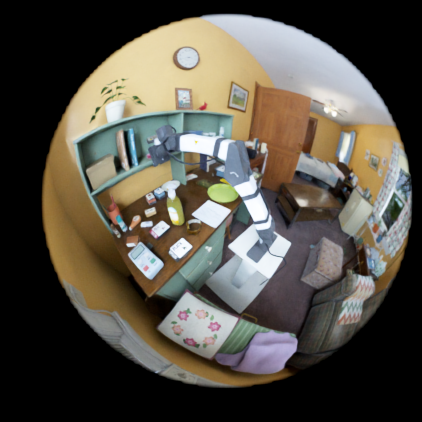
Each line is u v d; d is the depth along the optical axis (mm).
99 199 431
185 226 574
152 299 588
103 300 158
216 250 787
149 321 356
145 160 546
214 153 343
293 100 1259
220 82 821
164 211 638
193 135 358
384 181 579
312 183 3083
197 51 350
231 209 707
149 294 281
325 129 3269
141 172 679
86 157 254
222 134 1116
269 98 1443
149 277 317
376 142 695
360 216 1161
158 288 315
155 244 464
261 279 1015
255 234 584
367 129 930
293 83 1479
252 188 369
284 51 456
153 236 483
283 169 2042
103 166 312
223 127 1075
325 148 3717
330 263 729
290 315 659
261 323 638
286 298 826
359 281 304
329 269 681
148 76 315
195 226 582
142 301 571
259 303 815
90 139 235
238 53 639
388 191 472
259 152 1741
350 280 374
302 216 1600
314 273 774
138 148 555
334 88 734
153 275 337
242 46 557
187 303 415
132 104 374
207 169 1065
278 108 1481
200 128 936
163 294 405
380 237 484
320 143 3759
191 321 332
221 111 1091
